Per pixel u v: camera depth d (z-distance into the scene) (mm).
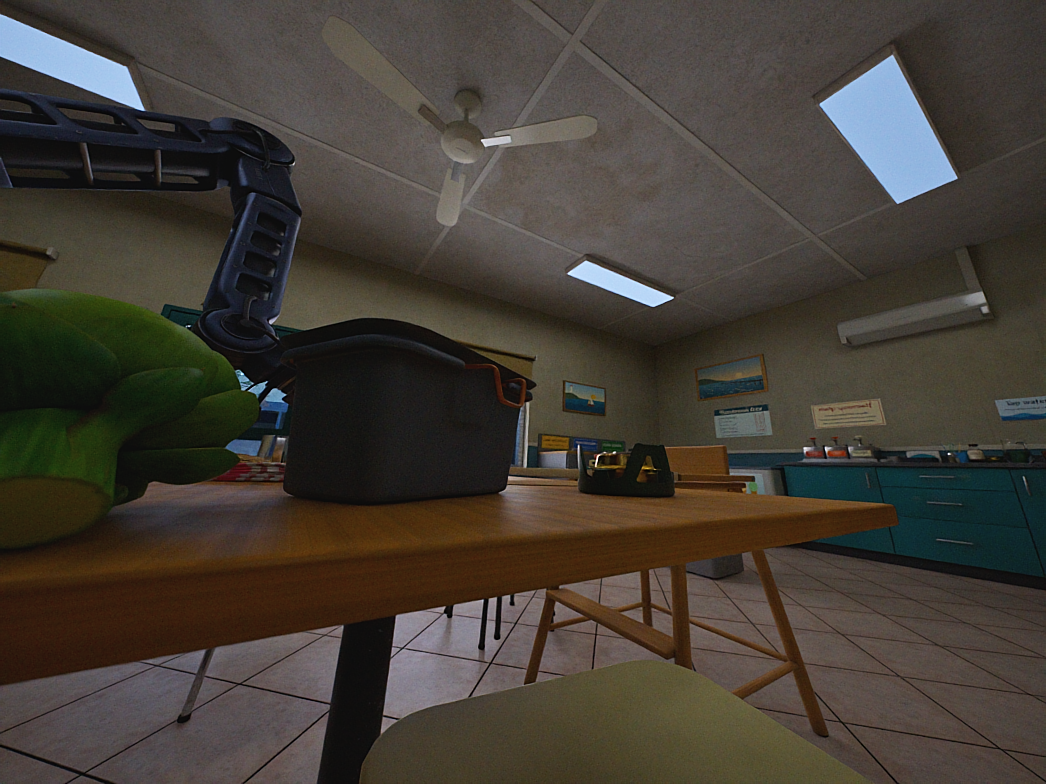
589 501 277
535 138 1715
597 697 398
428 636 1269
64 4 1487
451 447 270
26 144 414
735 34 1519
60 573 75
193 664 1054
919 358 2966
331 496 216
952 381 2789
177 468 139
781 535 226
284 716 852
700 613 1551
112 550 93
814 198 2403
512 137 1709
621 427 4563
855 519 292
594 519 178
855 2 1405
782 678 1074
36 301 118
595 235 2852
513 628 1353
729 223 2669
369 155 2173
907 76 1602
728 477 941
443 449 262
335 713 502
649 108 1836
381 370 219
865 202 2425
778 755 323
